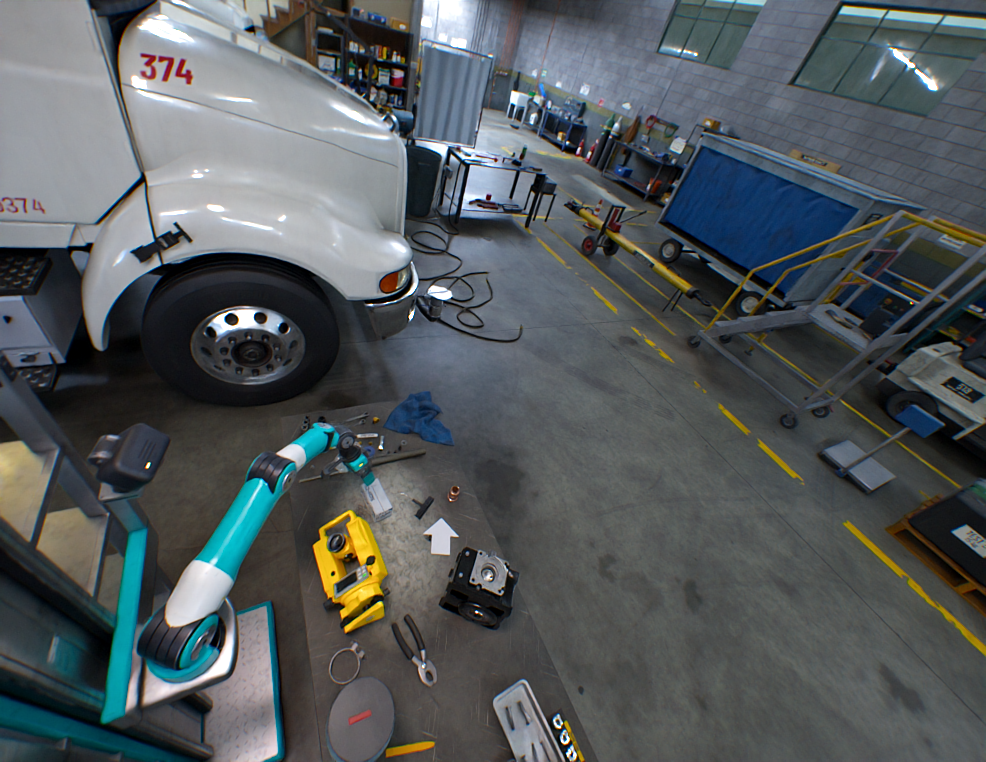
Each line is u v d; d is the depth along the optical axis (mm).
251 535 892
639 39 10162
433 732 1052
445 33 13388
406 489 1563
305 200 2093
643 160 10479
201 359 2295
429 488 1590
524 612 1326
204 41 1777
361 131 2237
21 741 574
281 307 2224
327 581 1192
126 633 811
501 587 1117
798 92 7391
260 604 1741
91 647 784
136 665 814
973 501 2813
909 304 5820
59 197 1627
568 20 12229
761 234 5376
